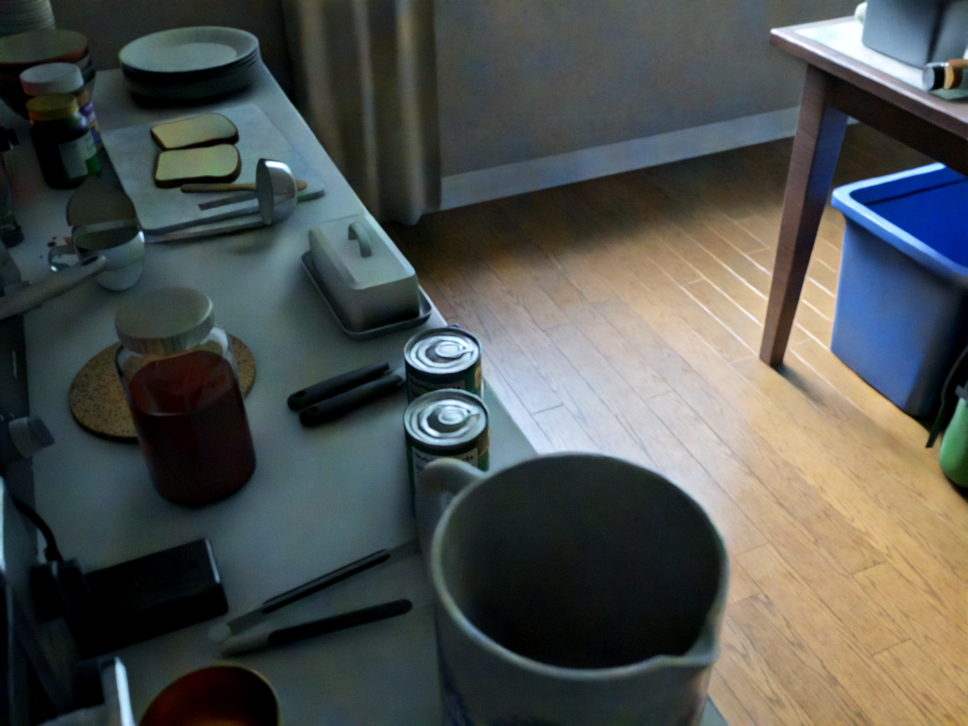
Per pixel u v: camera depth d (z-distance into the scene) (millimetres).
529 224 2722
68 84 1309
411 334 1005
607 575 579
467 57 2586
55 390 935
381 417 896
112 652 687
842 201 1963
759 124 3123
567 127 2843
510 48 2622
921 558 1703
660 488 513
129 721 401
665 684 427
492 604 580
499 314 2352
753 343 2239
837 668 1521
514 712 440
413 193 2609
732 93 3022
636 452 1939
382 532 778
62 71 1324
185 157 1316
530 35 2625
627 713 430
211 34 1646
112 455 857
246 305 1054
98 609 674
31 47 1472
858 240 1987
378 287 978
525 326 2308
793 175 1902
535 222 2731
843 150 3098
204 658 682
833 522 1776
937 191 2106
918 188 2086
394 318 1006
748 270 2504
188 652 686
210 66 1498
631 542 552
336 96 2434
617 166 2983
